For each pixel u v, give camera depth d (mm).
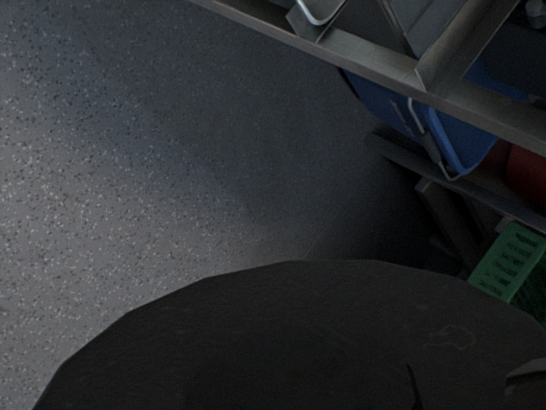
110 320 1648
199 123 1583
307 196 1923
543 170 1885
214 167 1665
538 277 1921
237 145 1683
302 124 1797
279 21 794
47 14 1264
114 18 1350
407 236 2329
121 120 1450
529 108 632
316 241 2028
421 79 665
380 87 1606
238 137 1675
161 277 1697
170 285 1727
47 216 1429
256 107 1674
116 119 1442
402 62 706
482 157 1711
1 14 1212
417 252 2411
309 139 1837
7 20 1223
